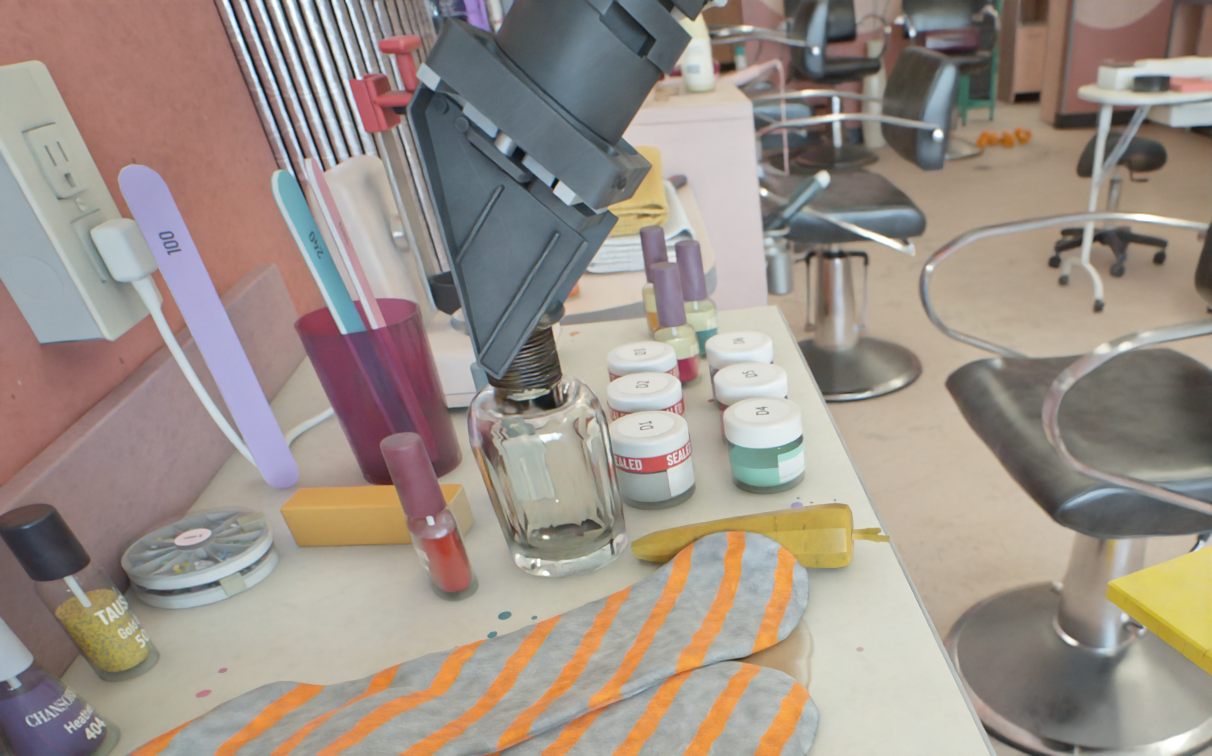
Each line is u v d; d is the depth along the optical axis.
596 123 0.352
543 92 0.338
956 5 5.816
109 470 0.466
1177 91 3.050
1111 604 1.572
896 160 5.988
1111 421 1.354
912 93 2.458
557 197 0.357
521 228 0.363
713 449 0.580
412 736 0.346
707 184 1.527
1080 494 1.190
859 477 0.545
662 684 0.381
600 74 0.340
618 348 0.609
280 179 0.429
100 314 0.461
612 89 0.346
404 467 0.410
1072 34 6.407
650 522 0.508
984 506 2.266
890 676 0.394
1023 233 4.386
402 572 0.473
